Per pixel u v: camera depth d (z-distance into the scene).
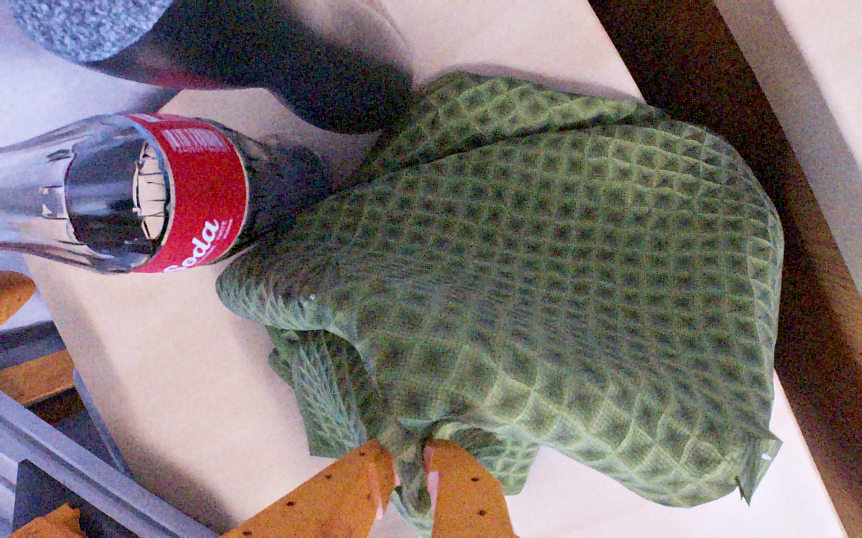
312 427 0.253
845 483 0.311
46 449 0.294
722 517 0.211
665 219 0.172
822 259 0.206
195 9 0.081
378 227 0.187
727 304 0.144
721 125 0.247
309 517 0.081
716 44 0.205
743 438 0.103
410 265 0.167
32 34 0.081
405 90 0.195
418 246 0.181
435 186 0.194
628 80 0.198
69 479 0.277
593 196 0.182
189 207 0.138
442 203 0.191
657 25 0.258
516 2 0.204
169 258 0.142
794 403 0.348
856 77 0.116
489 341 0.107
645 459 0.105
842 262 0.190
